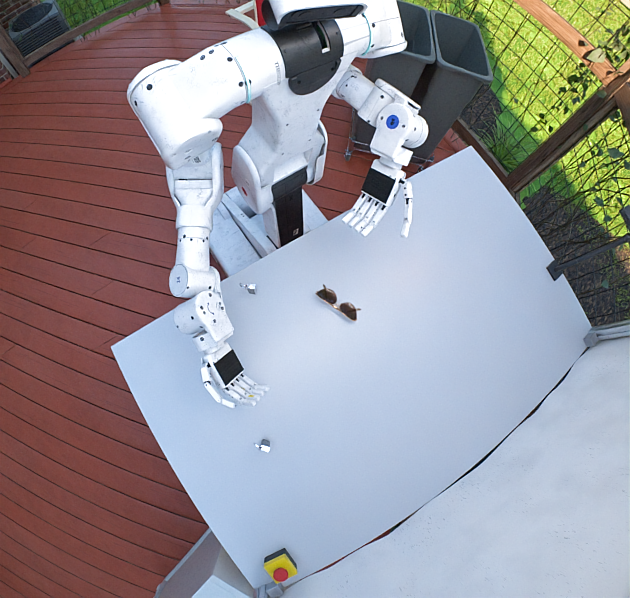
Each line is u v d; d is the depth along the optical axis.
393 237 0.965
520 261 0.942
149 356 0.887
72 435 1.555
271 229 1.104
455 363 0.867
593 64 0.850
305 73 0.438
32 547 1.361
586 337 0.857
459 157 1.042
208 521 0.770
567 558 0.321
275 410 0.848
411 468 0.797
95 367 1.652
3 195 1.957
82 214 1.886
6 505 1.424
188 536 1.423
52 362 1.658
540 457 0.618
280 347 0.890
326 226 0.976
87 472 1.503
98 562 1.361
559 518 0.412
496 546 0.463
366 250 0.955
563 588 0.279
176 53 2.250
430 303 0.913
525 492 0.552
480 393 0.842
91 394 1.615
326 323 0.904
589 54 0.850
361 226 0.703
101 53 2.310
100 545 1.392
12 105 2.210
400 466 0.800
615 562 0.249
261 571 0.729
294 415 0.844
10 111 2.190
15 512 1.416
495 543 0.473
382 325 0.900
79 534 1.404
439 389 0.850
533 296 0.911
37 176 1.992
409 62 1.135
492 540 0.486
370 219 0.705
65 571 1.332
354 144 1.805
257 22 1.543
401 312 0.908
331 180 1.908
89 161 1.990
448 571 0.489
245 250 1.401
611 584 0.225
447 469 0.791
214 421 0.842
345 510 0.773
